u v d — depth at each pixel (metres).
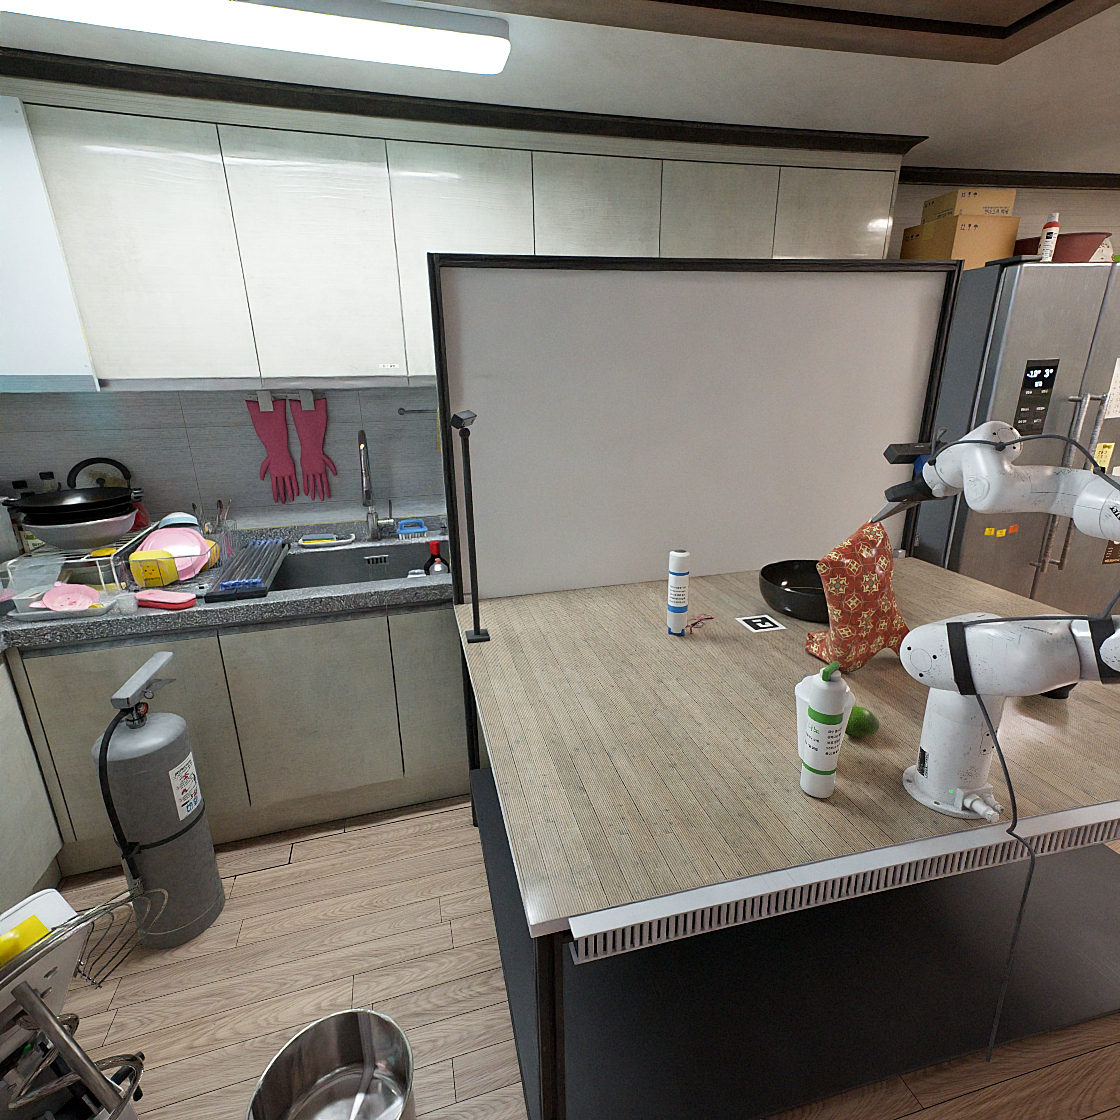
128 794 1.564
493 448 1.793
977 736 0.952
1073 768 1.098
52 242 1.712
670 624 1.618
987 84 1.872
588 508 1.919
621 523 1.961
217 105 1.754
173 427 2.214
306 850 2.031
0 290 1.713
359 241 1.932
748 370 1.916
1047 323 2.153
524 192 2.016
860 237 2.371
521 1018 1.274
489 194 1.991
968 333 2.253
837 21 1.475
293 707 1.941
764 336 1.896
